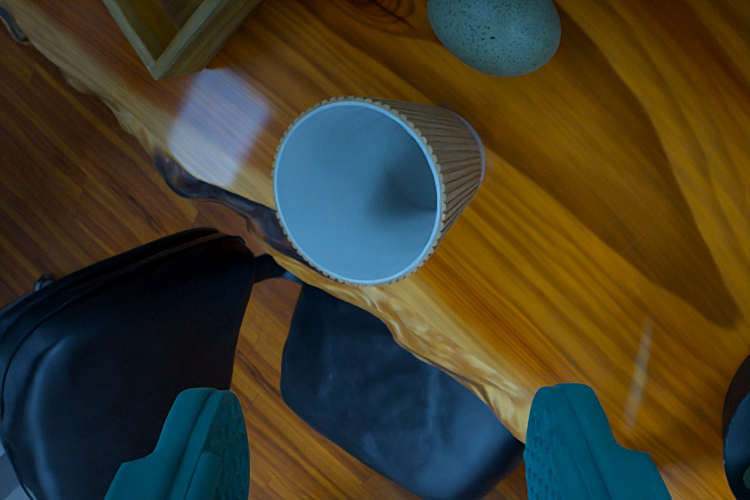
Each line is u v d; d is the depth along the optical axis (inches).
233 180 15.29
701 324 14.07
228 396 4.06
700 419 15.96
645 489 3.50
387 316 17.90
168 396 25.78
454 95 12.03
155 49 11.18
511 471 38.44
